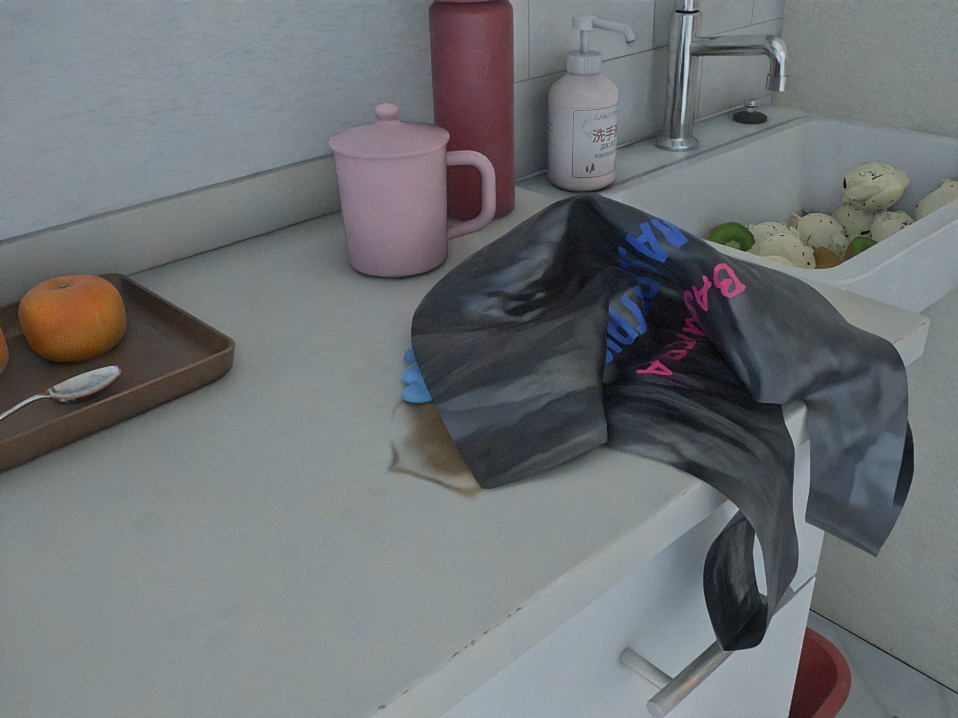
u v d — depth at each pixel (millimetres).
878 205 1046
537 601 402
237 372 580
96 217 687
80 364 586
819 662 1328
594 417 484
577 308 532
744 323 522
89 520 455
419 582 411
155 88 692
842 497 547
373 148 648
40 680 368
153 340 612
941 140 1071
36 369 582
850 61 1180
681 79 1028
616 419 503
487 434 489
